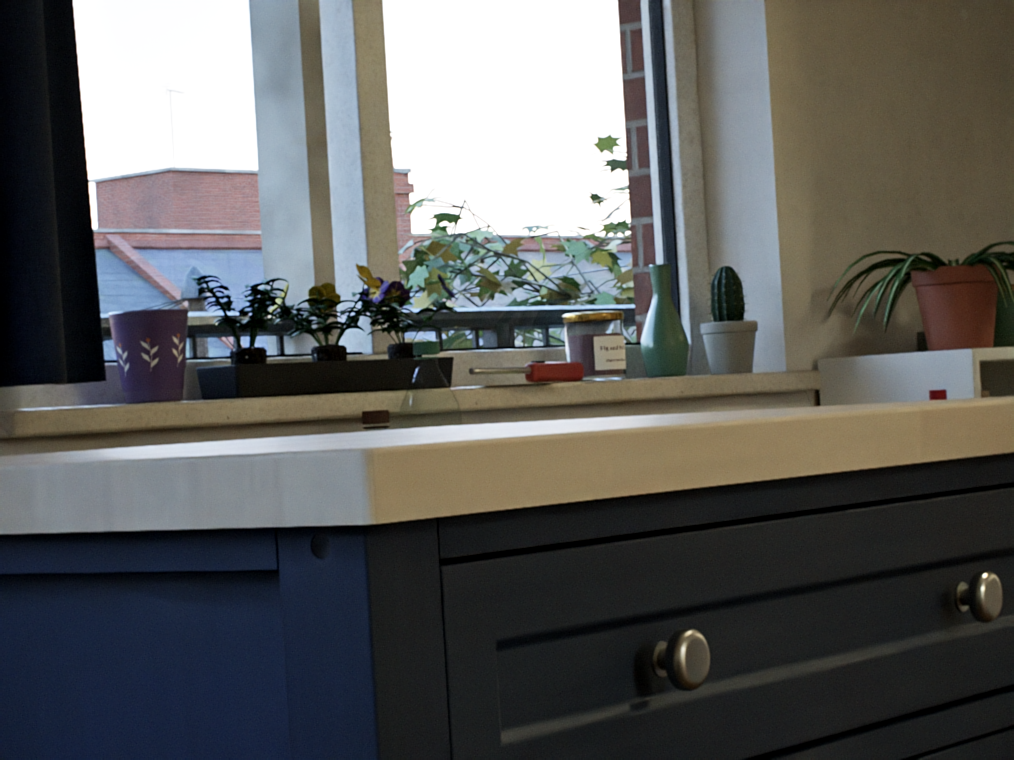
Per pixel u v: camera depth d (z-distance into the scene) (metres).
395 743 1.022
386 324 3.442
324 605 1.027
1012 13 4.403
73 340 2.829
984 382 4.243
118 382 3.106
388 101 3.466
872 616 1.351
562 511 1.121
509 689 1.095
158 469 1.054
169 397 3.002
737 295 3.829
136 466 1.061
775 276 3.884
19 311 2.724
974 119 4.298
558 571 1.120
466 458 1.039
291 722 1.039
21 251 2.722
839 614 1.323
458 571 1.064
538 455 1.078
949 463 1.416
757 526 1.255
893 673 1.356
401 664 1.028
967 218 4.267
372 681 1.014
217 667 1.091
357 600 1.017
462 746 1.060
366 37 3.441
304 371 3.148
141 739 1.118
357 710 1.019
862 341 4.027
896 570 1.367
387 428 3.252
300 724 1.036
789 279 3.894
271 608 1.073
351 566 1.019
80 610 1.138
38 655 1.154
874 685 1.339
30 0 2.727
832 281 3.976
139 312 2.983
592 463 1.110
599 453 1.114
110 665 1.128
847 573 1.323
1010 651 1.468
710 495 1.218
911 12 4.174
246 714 1.082
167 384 2.999
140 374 2.992
